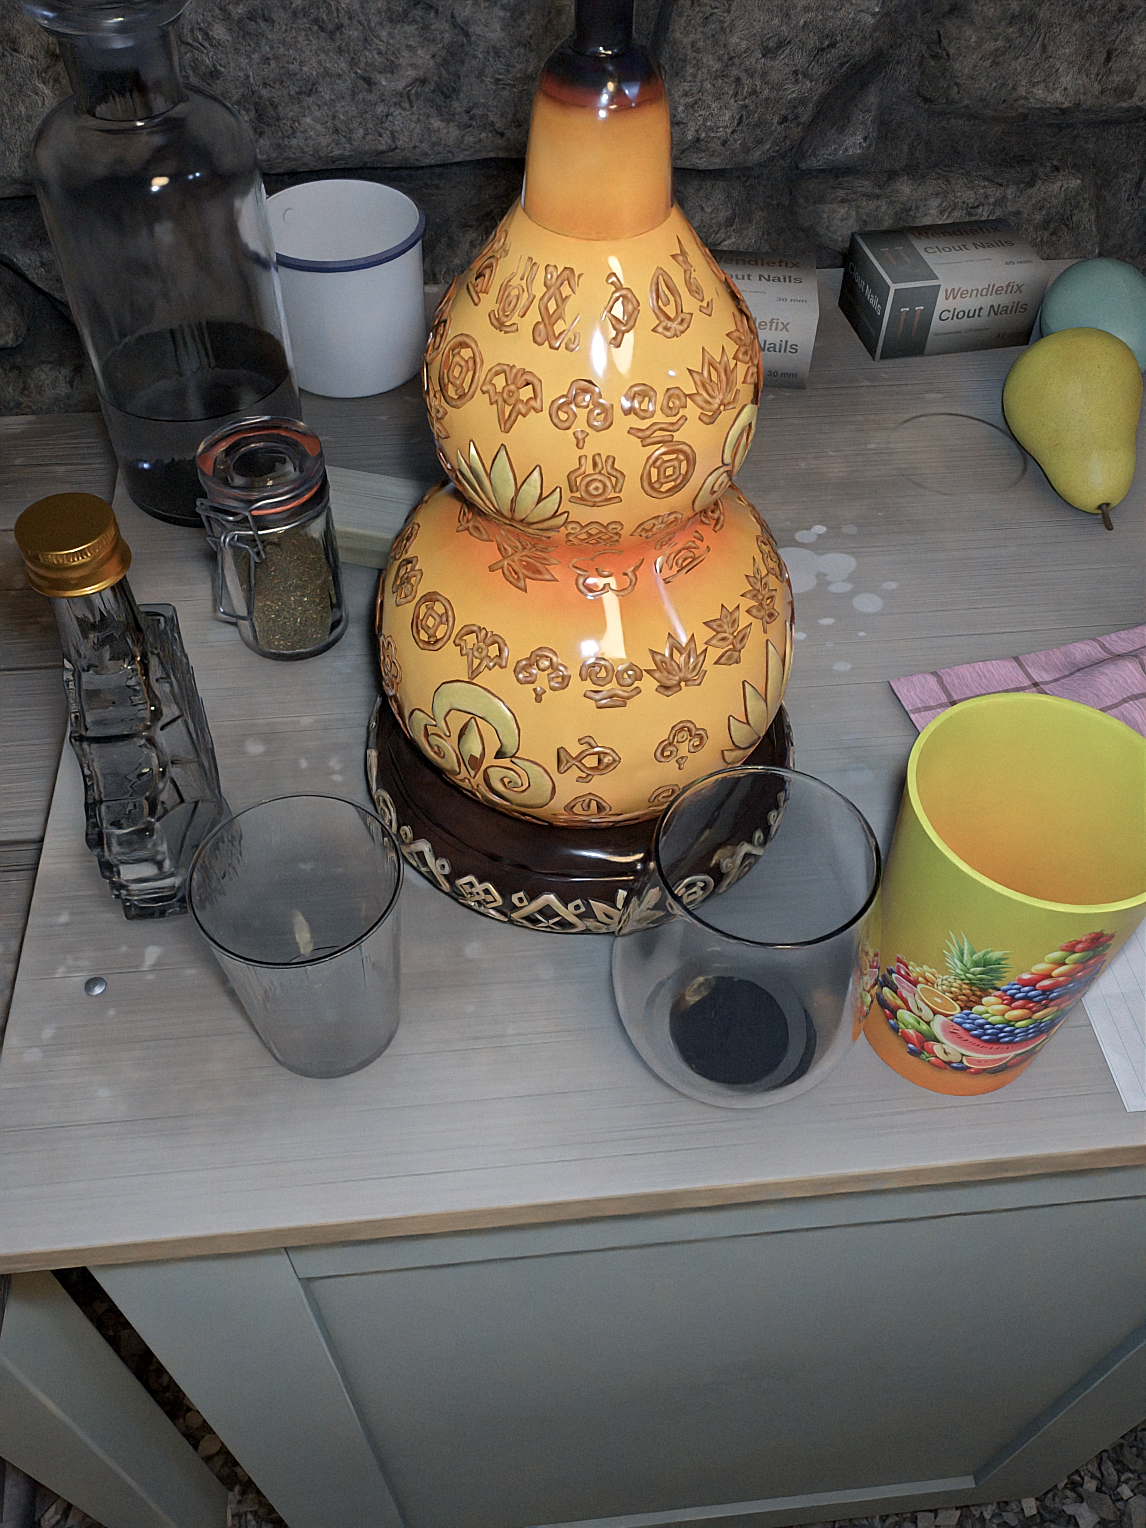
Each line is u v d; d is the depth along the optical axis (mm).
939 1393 761
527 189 336
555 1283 545
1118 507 655
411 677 424
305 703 558
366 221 711
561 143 319
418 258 675
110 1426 775
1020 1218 544
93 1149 427
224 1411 610
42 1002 462
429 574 417
